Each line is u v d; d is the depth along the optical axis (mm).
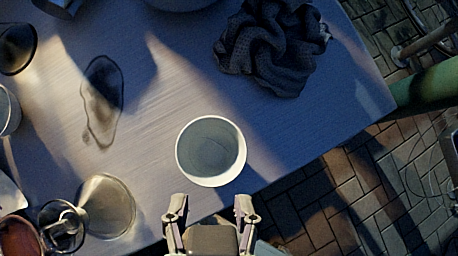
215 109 413
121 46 417
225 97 414
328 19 426
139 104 412
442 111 1303
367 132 1286
